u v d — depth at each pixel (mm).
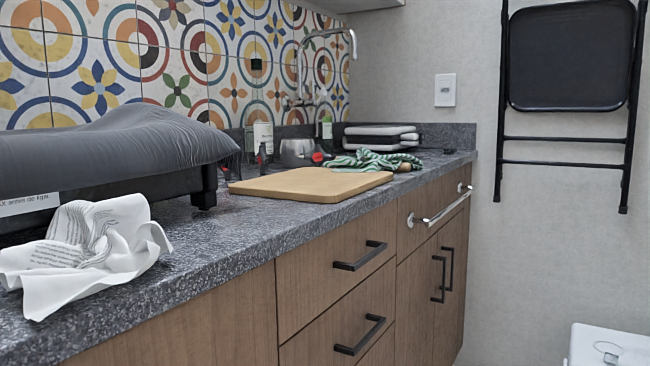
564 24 1310
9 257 335
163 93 997
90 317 320
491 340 1655
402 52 1660
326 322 691
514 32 1392
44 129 662
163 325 406
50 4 763
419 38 1618
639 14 1204
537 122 1455
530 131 1471
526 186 1505
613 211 1378
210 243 487
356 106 1797
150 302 367
